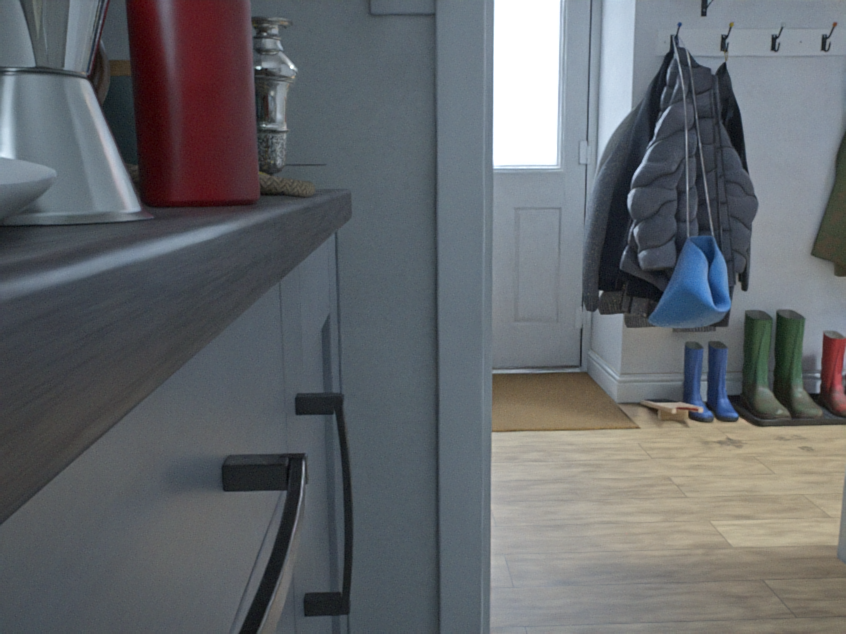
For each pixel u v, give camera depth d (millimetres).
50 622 161
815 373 3103
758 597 1658
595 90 3332
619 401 3081
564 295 3501
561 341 3541
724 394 2915
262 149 653
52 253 130
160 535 235
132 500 211
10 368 108
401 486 1071
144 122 332
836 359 2930
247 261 278
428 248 1010
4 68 211
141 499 218
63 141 214
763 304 3048
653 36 2839
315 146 980
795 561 1810
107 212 219
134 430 213
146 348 166
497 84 3324
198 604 277
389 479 1068
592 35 3289
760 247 3004
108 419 144
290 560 243
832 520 2023
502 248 3449
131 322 157
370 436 1055
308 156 982
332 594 574
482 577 1086
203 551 285
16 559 147
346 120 975
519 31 3287
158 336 174
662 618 1582
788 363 2940
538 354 3548
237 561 344
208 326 220
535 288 3491
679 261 2620
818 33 2843
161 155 330
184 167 330
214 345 307
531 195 3410
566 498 2177
